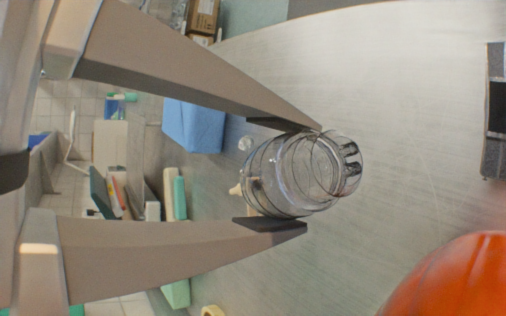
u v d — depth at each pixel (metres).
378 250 0.212
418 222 0.184
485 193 0.139
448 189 0.165
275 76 0.325
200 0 2.026
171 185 0.575
